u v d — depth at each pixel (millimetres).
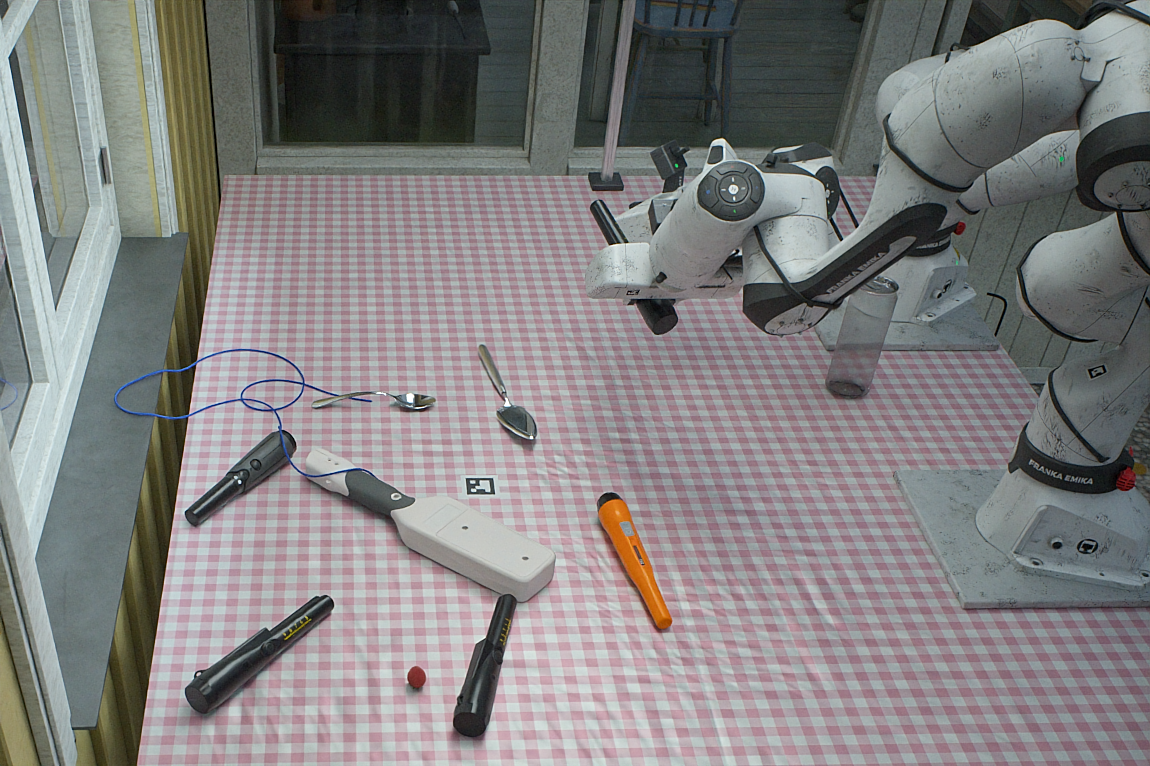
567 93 2919
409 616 1561
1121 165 1136
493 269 2208
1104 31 1170
